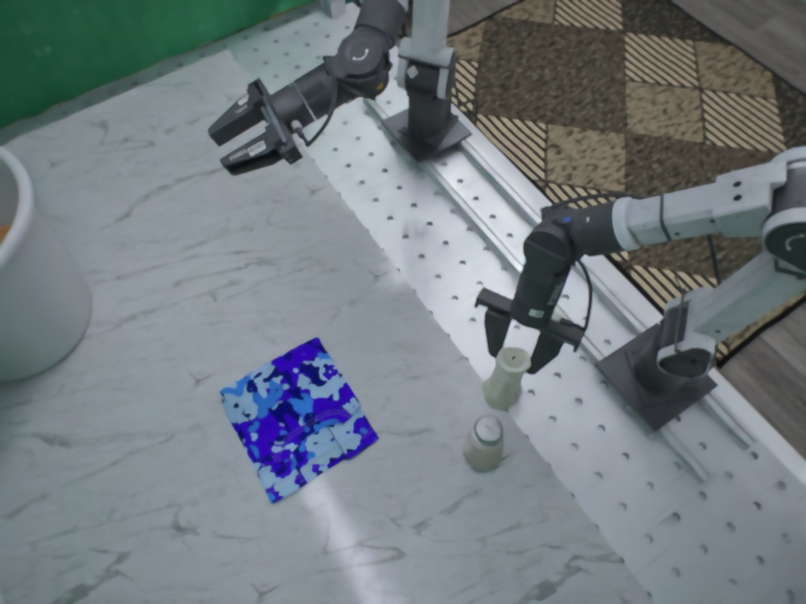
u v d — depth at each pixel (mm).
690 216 624
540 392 963
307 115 802
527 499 881
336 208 1149
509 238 1124
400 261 1090
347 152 1220
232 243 1115
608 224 677
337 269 1082
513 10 2655
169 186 1185
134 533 870
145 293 1067
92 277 1086
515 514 871
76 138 1253
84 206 1165
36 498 898
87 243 1122
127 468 916
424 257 1098
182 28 1334
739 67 2448
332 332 1021
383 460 914
